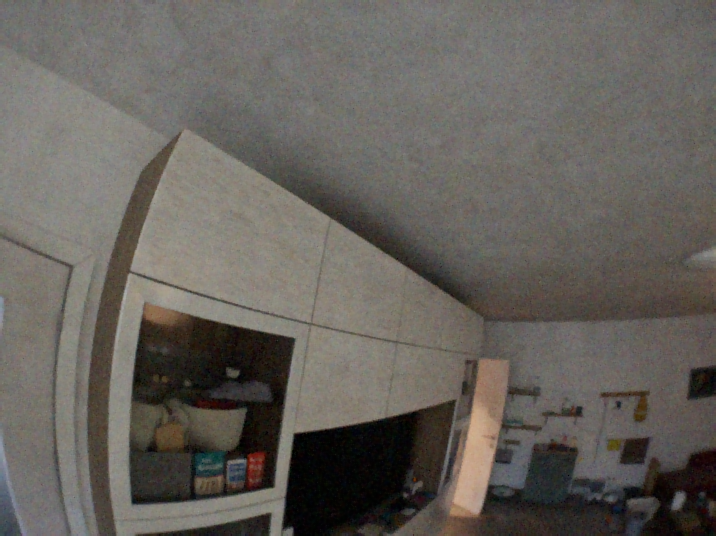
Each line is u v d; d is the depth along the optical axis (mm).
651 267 1370
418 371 1658
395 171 1067
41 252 591
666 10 220
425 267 2147
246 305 811
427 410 2388
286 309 929
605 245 1264
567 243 1348
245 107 817
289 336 933
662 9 225
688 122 427
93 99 706
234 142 1003
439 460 2158
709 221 737
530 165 867
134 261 562
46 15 317
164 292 620
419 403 1670
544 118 660
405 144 910
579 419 3092
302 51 606
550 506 2531
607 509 2000
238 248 800
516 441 3488
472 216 1293
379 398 1327
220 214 756
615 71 432
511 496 2953
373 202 1328
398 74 645
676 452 1913
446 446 2177
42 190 593
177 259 653
